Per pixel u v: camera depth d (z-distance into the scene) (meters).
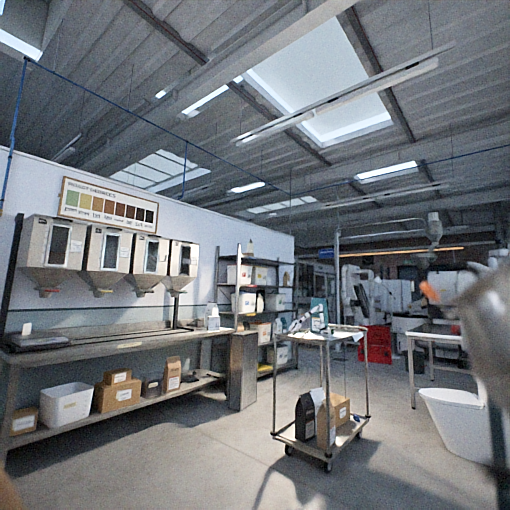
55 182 2.523
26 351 1.937
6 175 2.230
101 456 2.071
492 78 3.375
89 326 2.623
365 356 2.519
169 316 3.311
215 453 2.139
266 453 2.153
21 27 3.318
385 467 2.010
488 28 2.744
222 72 2.913
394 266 13.079
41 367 2.337
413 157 4.629
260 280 4.124
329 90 4.023
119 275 2.486
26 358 1.819
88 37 2.896
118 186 2.964
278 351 4.338
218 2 2.524
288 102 4.295
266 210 9.960
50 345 2.000
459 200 7.069
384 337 5.450
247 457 2.096
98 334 2.678
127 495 1.684
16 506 0.618
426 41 2.862
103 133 4.685
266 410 2.936
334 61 3.518
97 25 2.762
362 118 4.648
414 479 1.885
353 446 2.278
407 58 3.115
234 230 4.307
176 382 2.742
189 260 3.064
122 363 2.849
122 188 2.996
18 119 4.395
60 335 2.114
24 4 3.359
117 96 3.774
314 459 2.088
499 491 1.055
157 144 5.066
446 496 1.732
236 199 6.453
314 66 3.602
